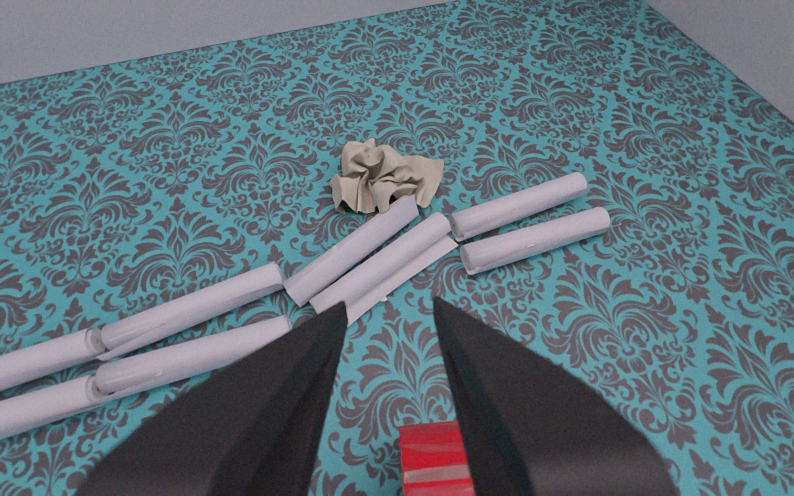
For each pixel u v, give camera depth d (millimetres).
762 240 420
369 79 569
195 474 50
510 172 473
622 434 52
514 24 642
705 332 367
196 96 552
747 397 337
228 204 451
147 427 60
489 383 68
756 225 430
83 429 327
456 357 91
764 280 395
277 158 488
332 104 541
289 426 91
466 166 479
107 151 497
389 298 388
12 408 311
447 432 243
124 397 340
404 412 332
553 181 432
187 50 610
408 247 383
